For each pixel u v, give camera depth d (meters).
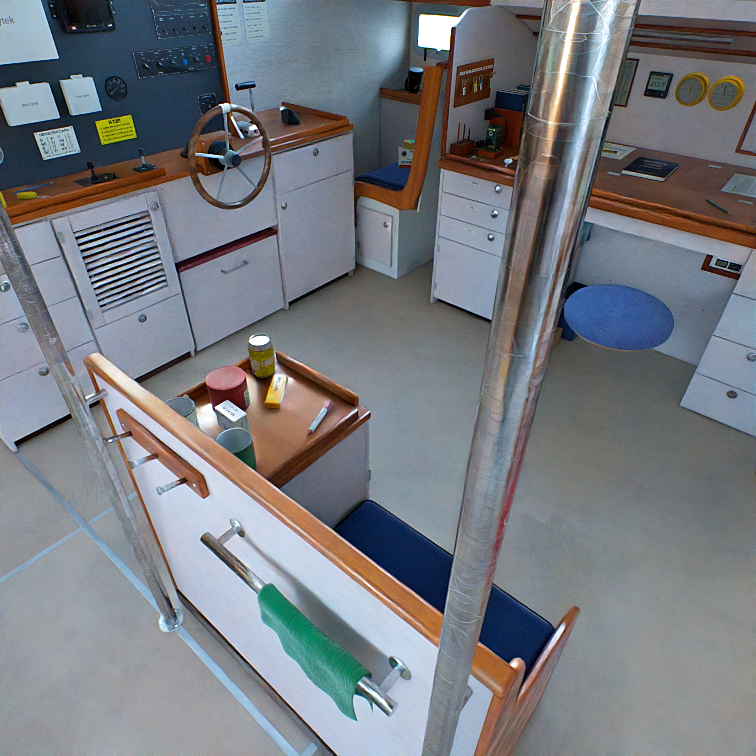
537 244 0.274
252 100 2.734
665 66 2.706
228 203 2.447
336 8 3.305
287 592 1.049
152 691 1.575
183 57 2.432
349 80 3.609
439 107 2.821
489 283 2.950
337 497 1.499
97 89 2.227
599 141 0.247
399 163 3.432
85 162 2.303
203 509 1.154
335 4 3.288
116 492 1.333
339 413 1.436
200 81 2.537
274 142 2.634
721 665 1.650
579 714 1.539
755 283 2.137
